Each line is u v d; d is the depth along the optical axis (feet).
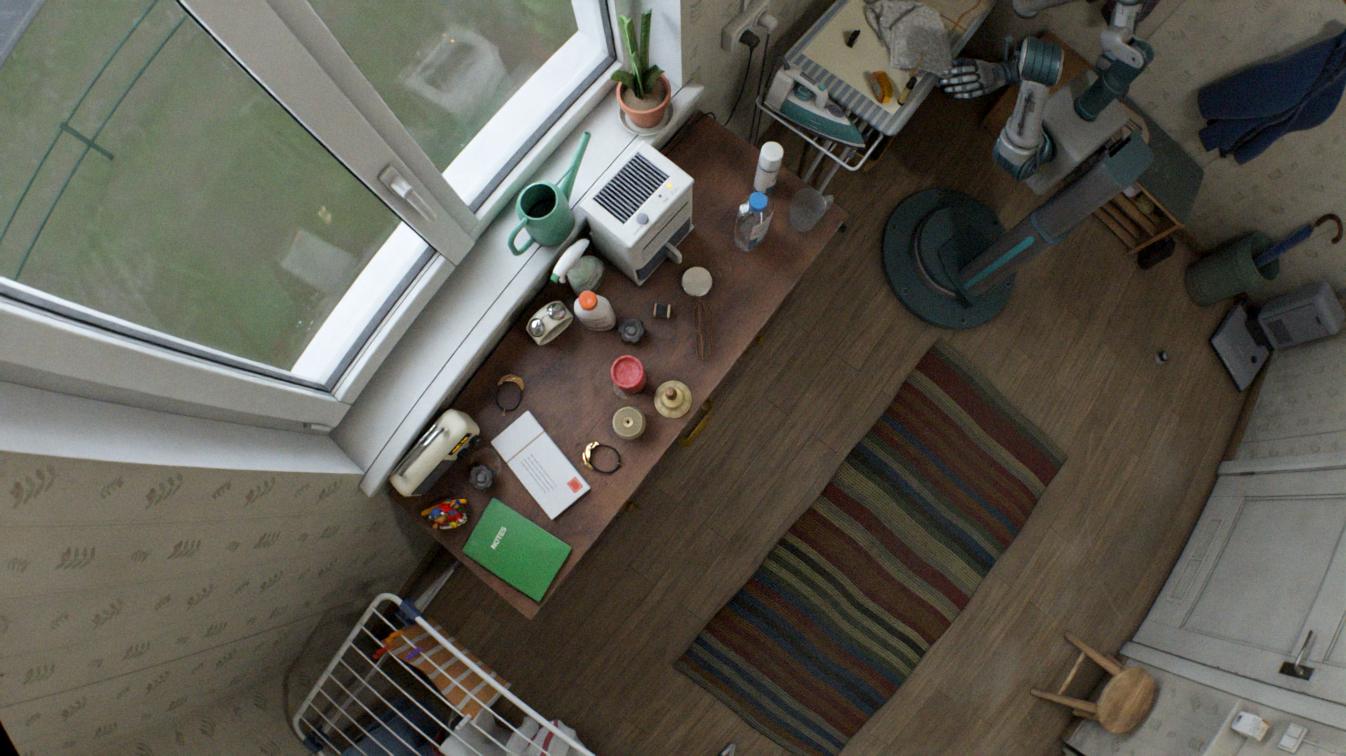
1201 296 7.999
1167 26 5.788
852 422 7.948
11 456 1.412
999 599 7.608
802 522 7.739
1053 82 3.895
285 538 3.899
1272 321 7.148
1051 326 8.143
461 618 7.555
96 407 2.142
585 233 5.407
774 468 7.864
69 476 1.761
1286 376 7.266
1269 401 7.427
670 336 5.223
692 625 7.576
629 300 5.265
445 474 5.050
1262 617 5.337
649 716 7.393
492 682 4.652
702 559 7.699
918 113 8.585
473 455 5.075
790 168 8.432
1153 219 7.630
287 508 3.707
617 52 4.718
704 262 5.314
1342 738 3.103
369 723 5.727
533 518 5.006
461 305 4.717
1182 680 5.943
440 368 4.647
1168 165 6.974
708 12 4.381
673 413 5.085
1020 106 4.255
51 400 1.837
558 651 7.511
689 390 5.154
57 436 1.733
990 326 8.137
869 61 5.614
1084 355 8.087
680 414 5.105
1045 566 7.666
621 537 7.733
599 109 4.955
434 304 4.718
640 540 7.729
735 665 7.480
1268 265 6.936
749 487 7.829
